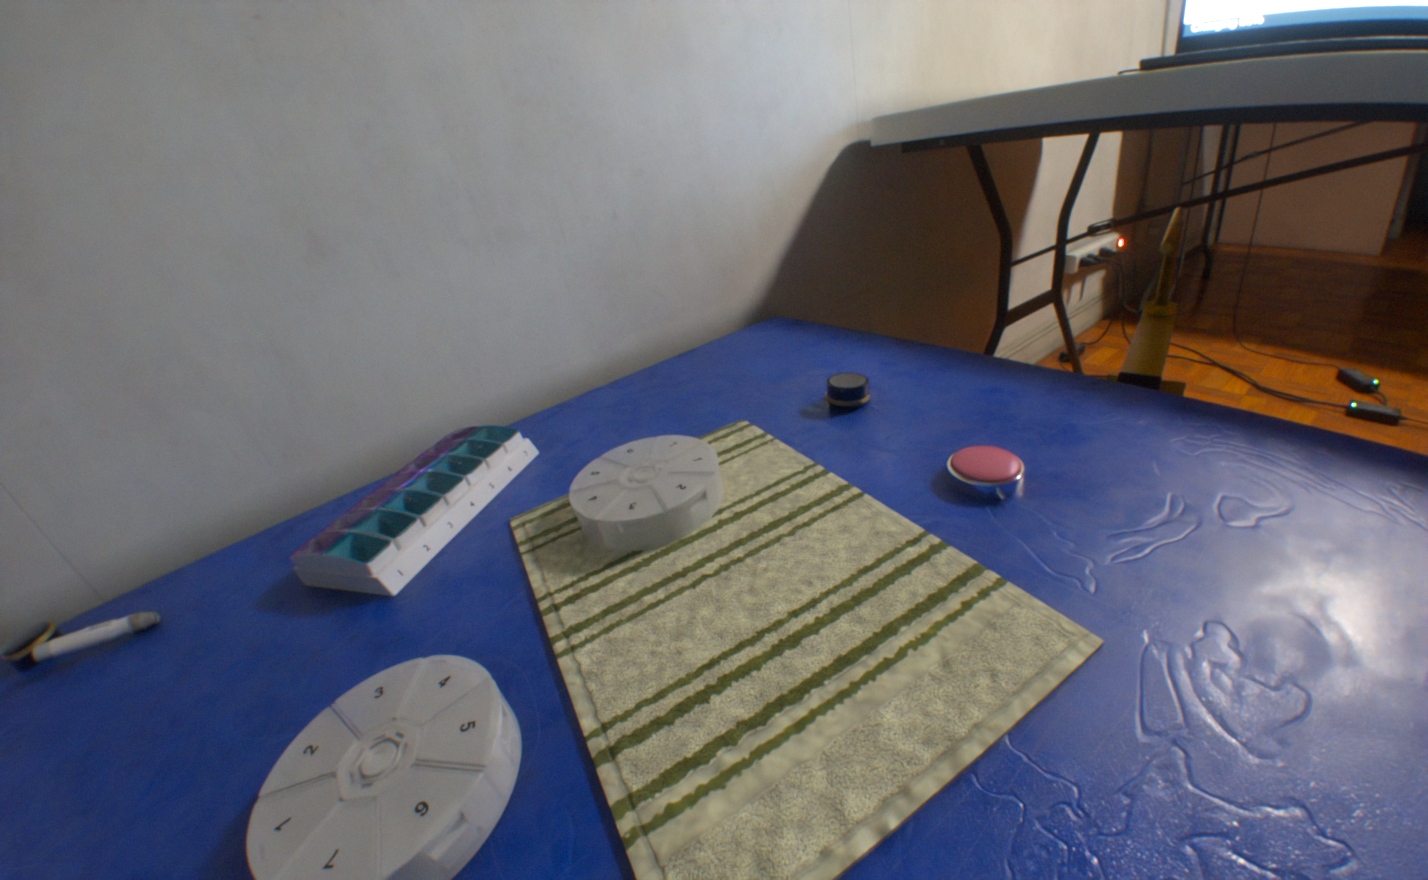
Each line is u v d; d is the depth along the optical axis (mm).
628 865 215
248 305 509
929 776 221
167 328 474
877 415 515
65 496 461
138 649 399
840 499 402
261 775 279
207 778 282
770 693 270
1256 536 300
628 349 785
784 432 518
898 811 212
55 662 403
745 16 716
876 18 847
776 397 593
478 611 371
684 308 818
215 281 486
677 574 362
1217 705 223
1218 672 236
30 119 363
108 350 451
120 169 415
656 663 300
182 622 422
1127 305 1865
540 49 587
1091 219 1539
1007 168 1200
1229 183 2239
